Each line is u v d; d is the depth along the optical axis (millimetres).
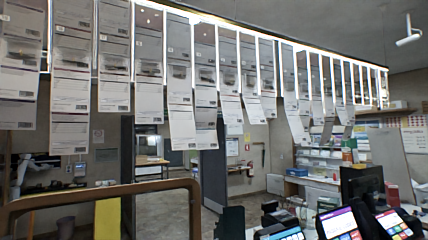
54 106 598
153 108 737
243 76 946
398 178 2368
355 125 4217
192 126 782
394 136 2324
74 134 630
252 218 4158
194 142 766
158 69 746
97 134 4025
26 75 574
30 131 3546
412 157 3506
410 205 2296
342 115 1283
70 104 617
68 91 618
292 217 1373
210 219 4146
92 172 3933
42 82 3680
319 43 2374
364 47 2517
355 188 1546
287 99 1075
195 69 831
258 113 937
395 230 1446
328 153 4623
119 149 4196
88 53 652
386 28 2075
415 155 3476
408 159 3546
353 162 2030
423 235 1611
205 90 845
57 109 601
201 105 830
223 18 902
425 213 2055
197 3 1608
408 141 3542
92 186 3914
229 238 1294
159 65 760
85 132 643
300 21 1896
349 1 1630
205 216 4302
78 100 628
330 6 1684
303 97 1139
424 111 3394
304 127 1139
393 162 2376
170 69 780
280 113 5866
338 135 4481
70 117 618
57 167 3650
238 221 1334
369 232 1382
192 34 830
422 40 2388
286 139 5672
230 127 5538
